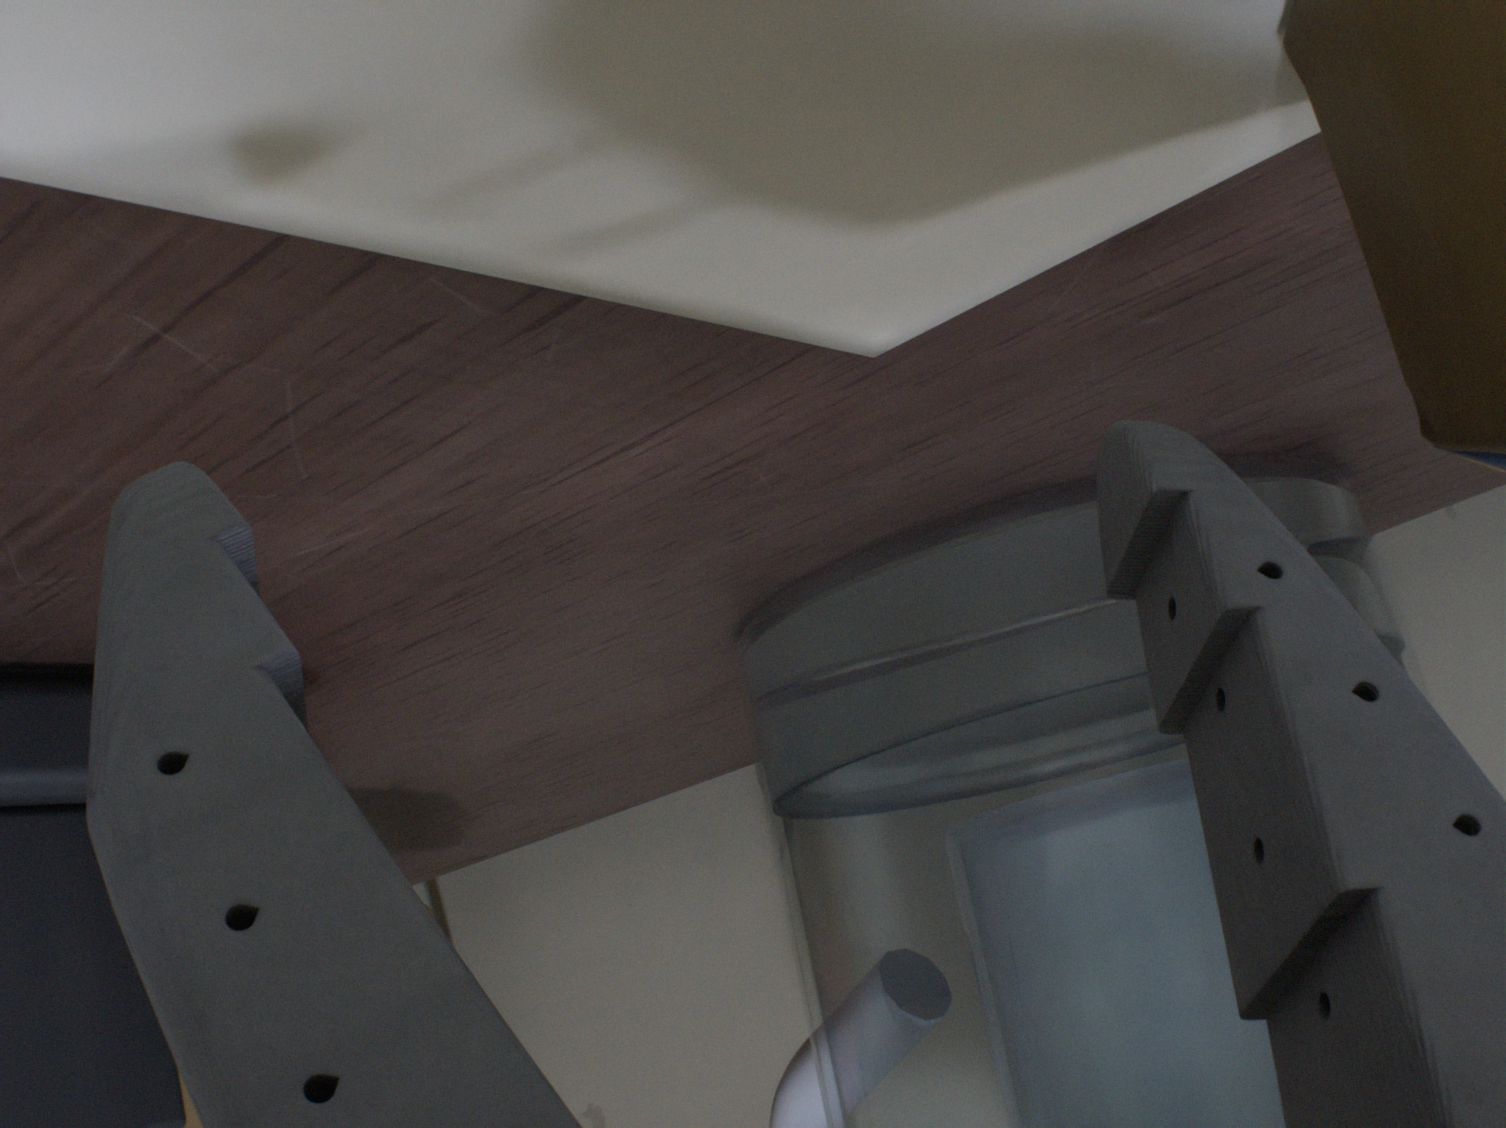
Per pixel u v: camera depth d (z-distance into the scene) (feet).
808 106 0.526
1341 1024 0.332
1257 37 0.544
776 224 0.598
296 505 0.752
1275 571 0.376
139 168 0.473
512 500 0.810
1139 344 0.799
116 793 0.305
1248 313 0.791
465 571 0.898
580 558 0.922
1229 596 0.367
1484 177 0.429
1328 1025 0.337
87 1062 0.845
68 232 0.497
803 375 0.742
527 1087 0.277
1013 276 0.688
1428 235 0.461
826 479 0.888
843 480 0.896
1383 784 0.339
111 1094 0.849
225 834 0.301
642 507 0.864
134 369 0.591
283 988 0.285
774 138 0.541
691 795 1.932
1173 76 0.558
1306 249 0.731
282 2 0.419
